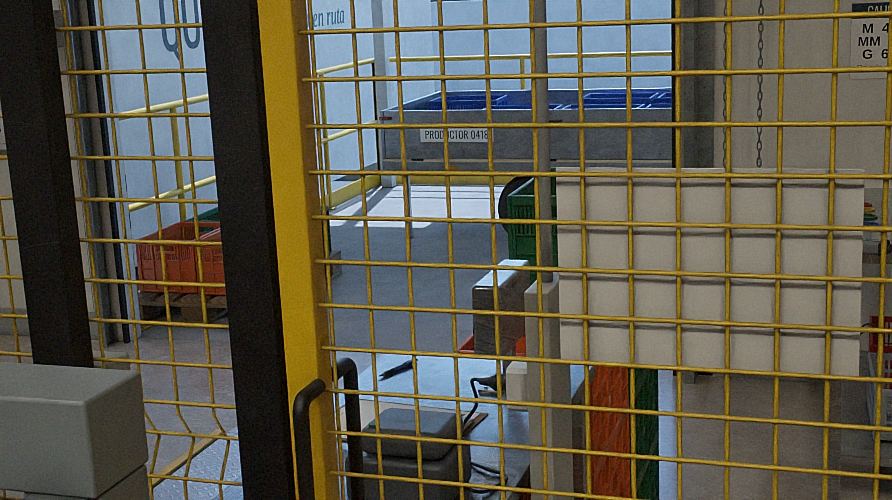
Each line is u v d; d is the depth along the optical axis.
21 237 1.459
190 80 9.275
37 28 1.394
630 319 1.261
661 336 1.269
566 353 1.306
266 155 1.347
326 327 1.395
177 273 6.739
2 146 6.213
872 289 5.162
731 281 1.234
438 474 2.097
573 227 1.273
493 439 2.429
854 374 1.217
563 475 2.302
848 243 1.190
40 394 1.083
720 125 1.189
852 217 1.184
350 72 12.197
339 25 11.909
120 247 6.276
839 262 1.197
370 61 10.466
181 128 9.169
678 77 1.197
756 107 5.143
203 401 5.432
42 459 1.084
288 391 1.393
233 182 1.354
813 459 4.511
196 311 6.636
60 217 1.443
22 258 1.465
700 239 1.234
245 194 1.353
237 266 1.377
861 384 4.626
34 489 1.094
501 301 2.570
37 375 1.137
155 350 6.219
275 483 1.425
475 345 2.606
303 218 1.338
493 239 1.293
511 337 2.651
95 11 6.018
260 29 1.304
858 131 5.039
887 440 4.079
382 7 10.291
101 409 1.080
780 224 1.194
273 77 1.311
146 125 8.717
